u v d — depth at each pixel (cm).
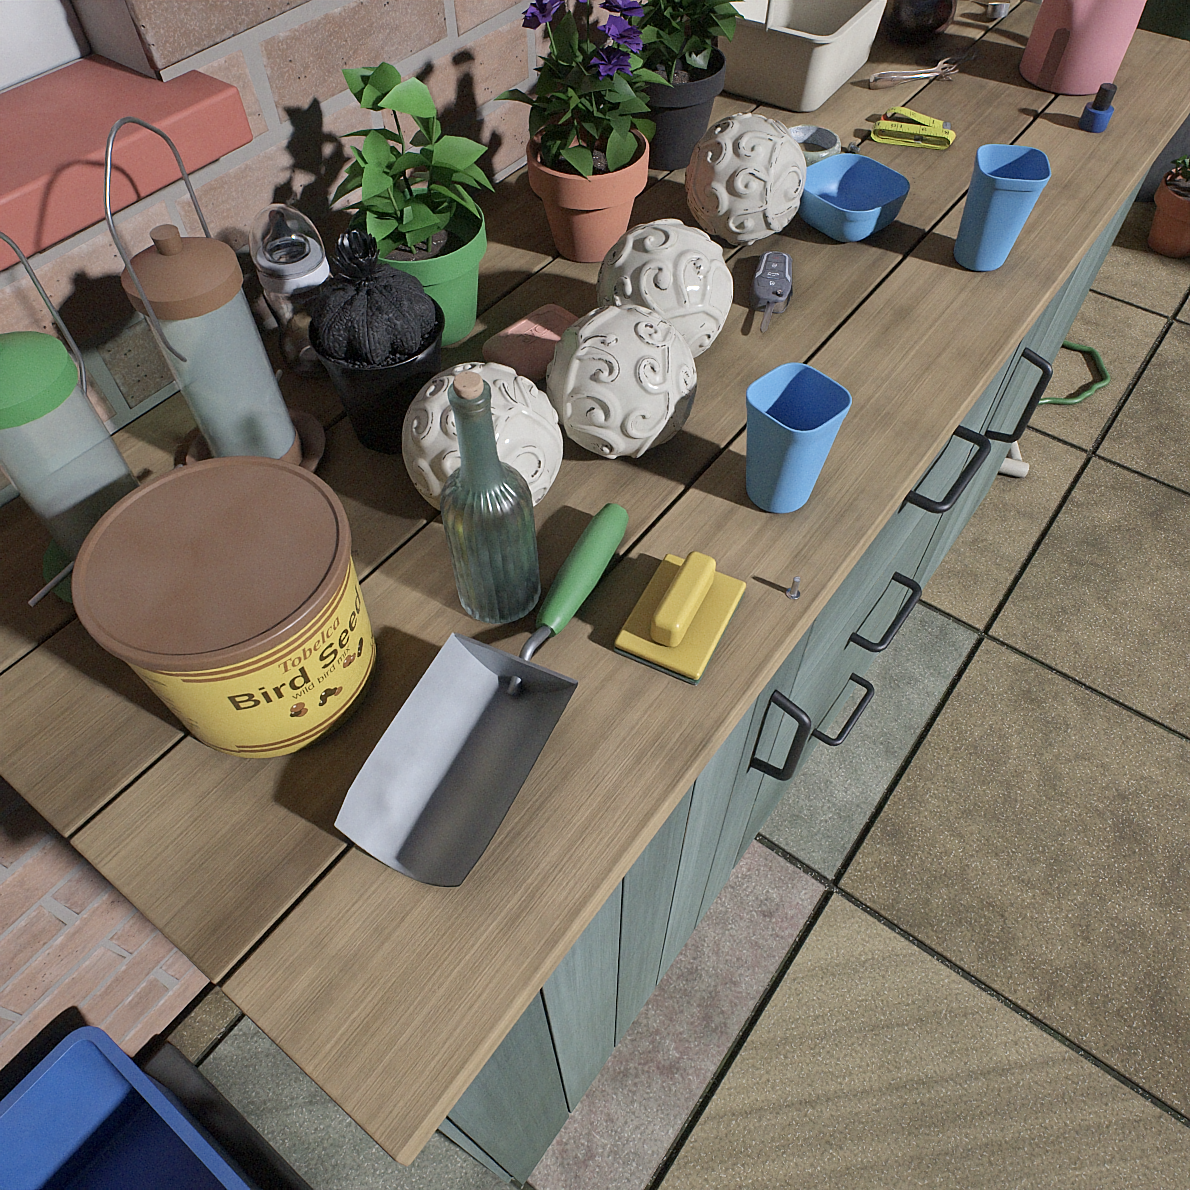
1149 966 135.8
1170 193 233.2
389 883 53.0
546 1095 91.5
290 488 54.4
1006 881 143.6
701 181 86.0
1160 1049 129.0
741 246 92.5
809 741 134.9
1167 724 160.2
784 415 68.6
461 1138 75.7
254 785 56.7
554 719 55.4
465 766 57.0
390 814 54.1
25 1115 103.5
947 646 170.3
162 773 57.3
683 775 57.0
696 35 90.6
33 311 66.3
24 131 61.9
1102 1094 125.7
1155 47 118.6
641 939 92.2
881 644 110.0
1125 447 201.8
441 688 57.8
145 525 52.7
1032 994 133.5
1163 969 135.5
